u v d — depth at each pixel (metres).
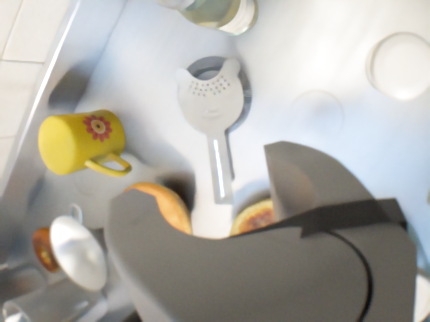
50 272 0.417
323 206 0.072
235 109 0.313
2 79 0.367
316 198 0.081
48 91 0.412
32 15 0.365
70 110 0.469
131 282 0.063
